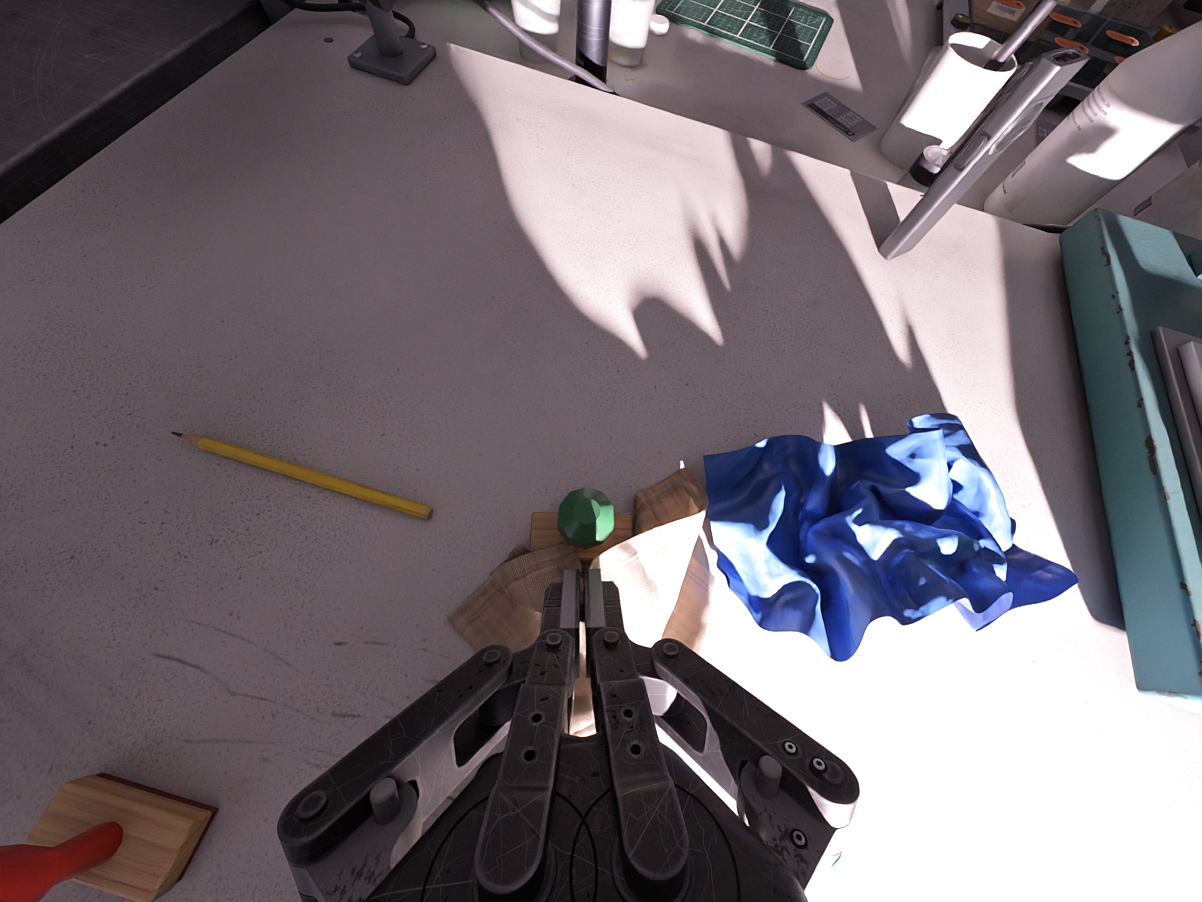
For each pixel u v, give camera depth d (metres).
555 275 0.321
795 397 0.300
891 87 0.577
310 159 0.341
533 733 0.096
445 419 0.266
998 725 0.230
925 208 0.324
